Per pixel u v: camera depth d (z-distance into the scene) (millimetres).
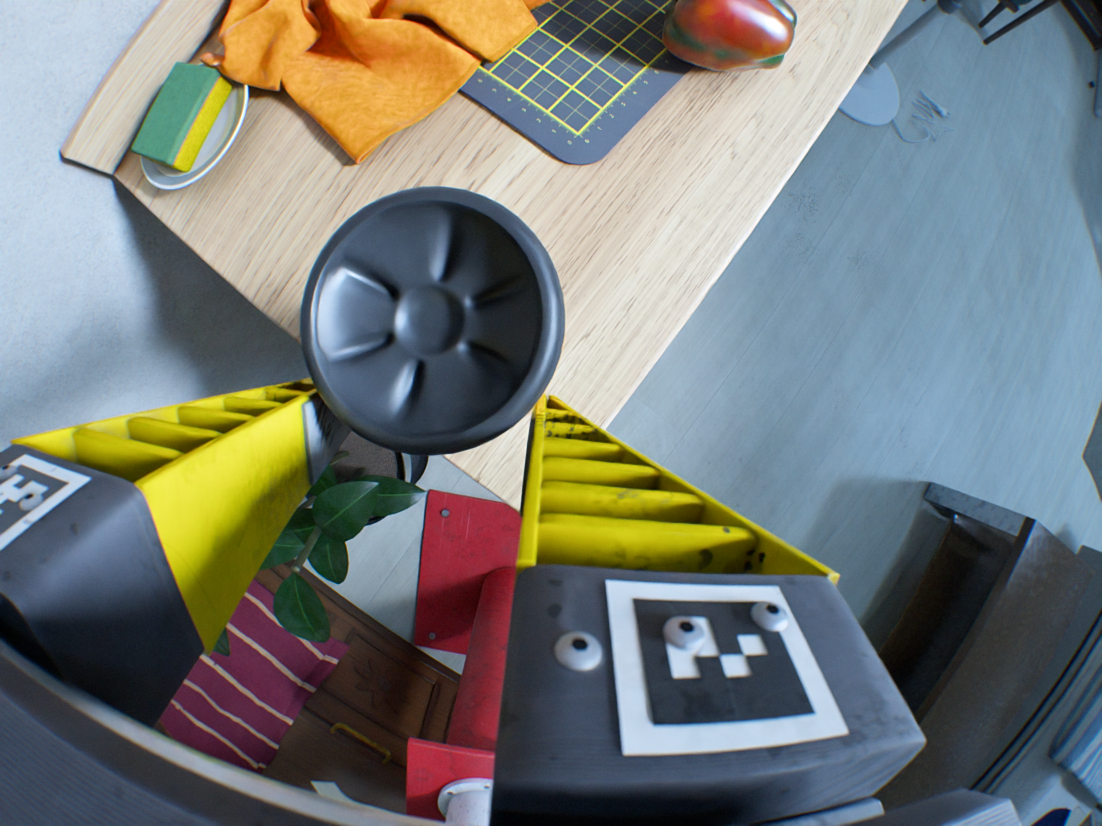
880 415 1196
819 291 1152
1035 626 831
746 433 1186
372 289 89
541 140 275
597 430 91
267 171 272
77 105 196
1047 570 810
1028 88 1080
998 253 1155
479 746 564
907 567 1258
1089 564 1164
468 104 273
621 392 297
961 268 1157
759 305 1151
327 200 277
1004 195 1132
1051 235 1153
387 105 264
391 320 90
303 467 88
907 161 1115
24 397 290
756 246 1134
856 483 1215
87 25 157
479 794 492
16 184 183
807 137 282
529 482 63
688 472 1192
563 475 73
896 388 1189
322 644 910
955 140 1108
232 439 62
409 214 83
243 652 729
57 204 233
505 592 1051
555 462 72
